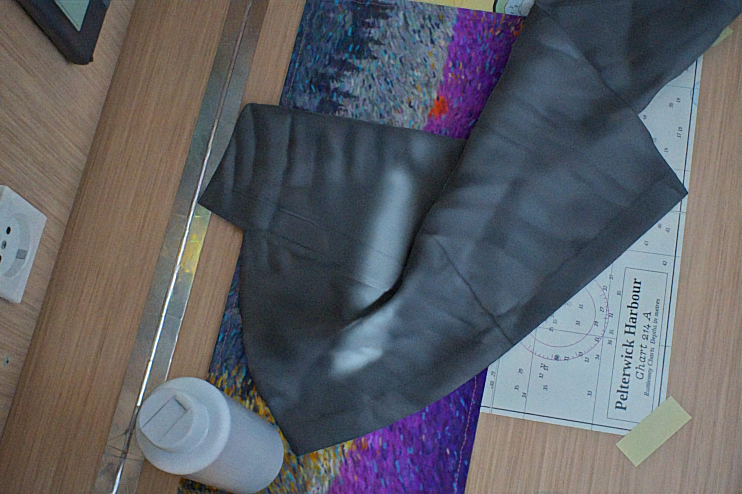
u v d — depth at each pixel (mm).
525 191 711
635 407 677
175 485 698
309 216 735
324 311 715
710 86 733
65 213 755
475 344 698
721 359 679
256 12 792
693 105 731
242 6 795
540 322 698
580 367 688
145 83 787
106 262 749
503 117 721
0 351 700
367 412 693
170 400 538
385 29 775
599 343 691
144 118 778
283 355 704
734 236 701
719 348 681
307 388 702
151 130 775
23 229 695
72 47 696
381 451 687
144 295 738
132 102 783
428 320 695
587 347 691
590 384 684
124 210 759
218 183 753
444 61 762
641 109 724
